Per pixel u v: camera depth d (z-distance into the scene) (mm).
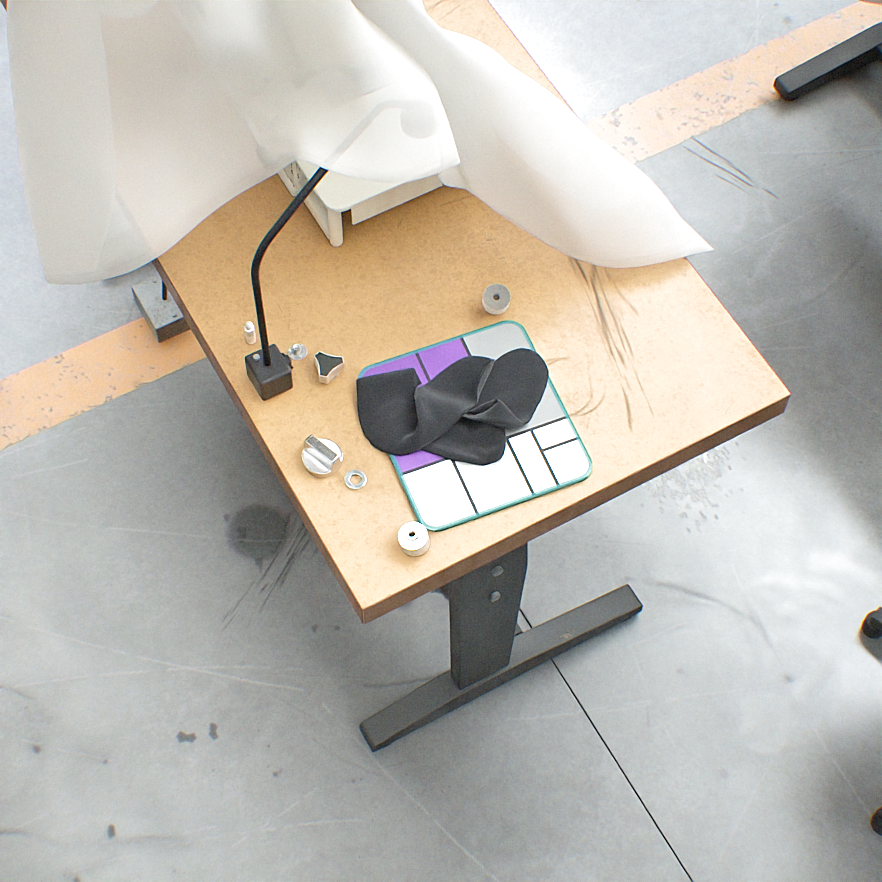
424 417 1876
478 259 2014
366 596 1799
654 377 1934
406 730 2486
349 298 1986
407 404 1905
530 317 1974
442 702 2481
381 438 1886
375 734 2479
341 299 1986
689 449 1899
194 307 1980
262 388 1891
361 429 1900
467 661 2400
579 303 1984
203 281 1998
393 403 1906
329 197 1965
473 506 1847
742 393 1924
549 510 1850
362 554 1824
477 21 2200
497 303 1951
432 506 1847
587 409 1913
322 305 1981
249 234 2031
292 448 1887
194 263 2010
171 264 2010
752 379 1933
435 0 2218
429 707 2482
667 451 1887
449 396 1910
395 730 2477
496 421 1867
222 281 1998
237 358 1945
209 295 1988
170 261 2012
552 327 1967
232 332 1963
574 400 1919
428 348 1947
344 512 1848
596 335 1962
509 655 2473
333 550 1826
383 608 1816
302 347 1950
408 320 1972
